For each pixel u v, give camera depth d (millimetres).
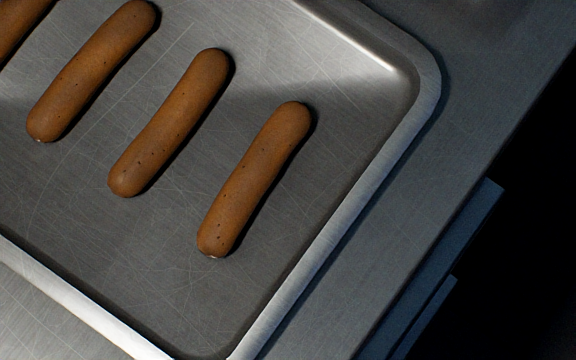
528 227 1933
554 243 1928
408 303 1111
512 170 1950
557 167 1950
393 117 1030
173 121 1006
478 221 1124
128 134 1029
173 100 1009
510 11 1048
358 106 1032
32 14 1029
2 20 1022
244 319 999
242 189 994
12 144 1027
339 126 1029
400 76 1036
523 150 1956
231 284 1005
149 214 1016
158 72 1038
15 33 1025
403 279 1006
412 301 1111
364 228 1014
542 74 1037
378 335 1106
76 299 984
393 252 1010
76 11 1049
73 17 1048
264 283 1005
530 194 1943
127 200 1018
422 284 1114
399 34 1024
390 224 1014
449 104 1033
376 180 1001
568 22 1046
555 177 1947
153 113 1032
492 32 1045
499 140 1027
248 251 1010
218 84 1018
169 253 1010
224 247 990
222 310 1001
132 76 1038
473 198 1128
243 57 1041
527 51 1041
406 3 1050
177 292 1004
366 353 1103
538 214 1937
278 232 1013
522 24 1046
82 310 982
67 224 1015
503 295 1913
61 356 996
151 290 1004
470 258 1924
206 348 995
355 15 1027
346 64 1039
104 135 1029
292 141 1006
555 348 1898
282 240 1011
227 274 1006
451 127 1029
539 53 1041
